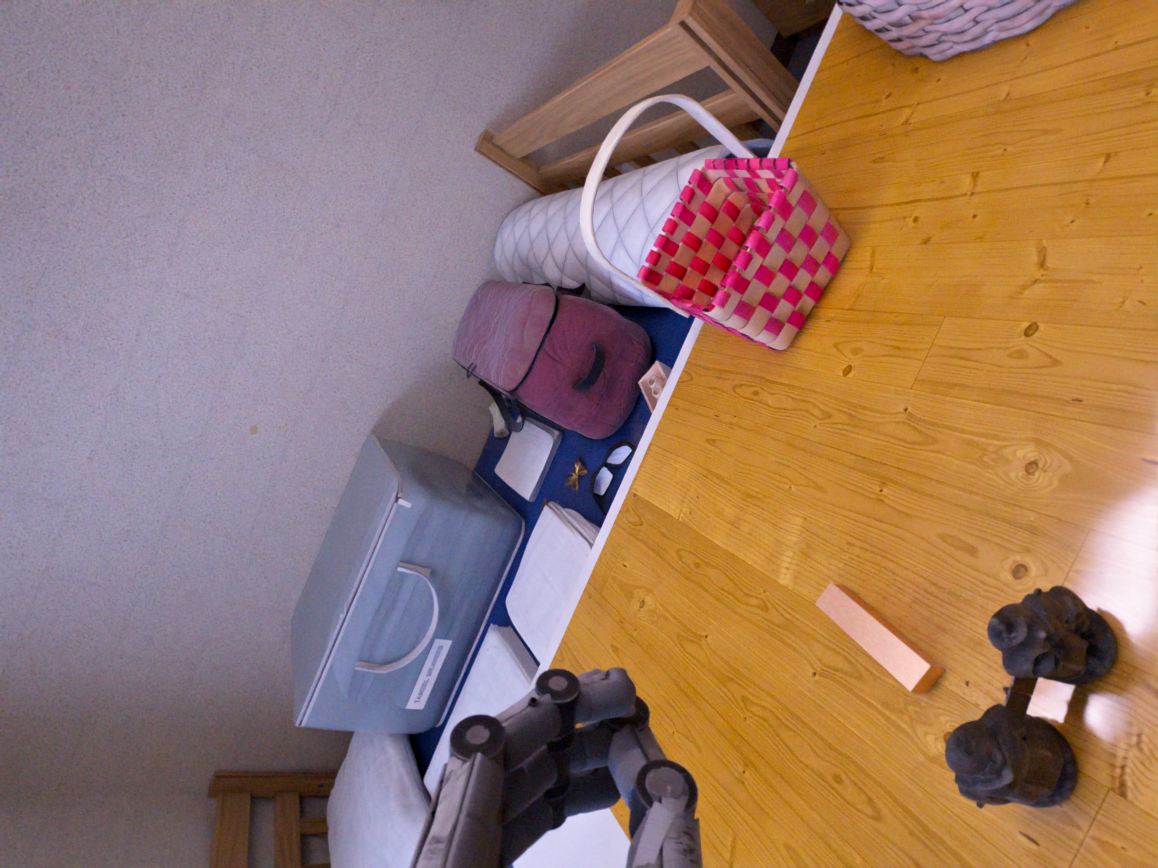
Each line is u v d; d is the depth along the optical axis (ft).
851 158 2.154
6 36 3.855
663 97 1.719
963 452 1.497
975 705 1.301
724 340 2.395
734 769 1.726
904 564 1.524
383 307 5.408
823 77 2.435
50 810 4.975
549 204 4.700
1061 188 1.515
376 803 4.475
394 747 4.805
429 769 4.411
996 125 1.723
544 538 4.027
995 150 1.700
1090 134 1.501
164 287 4.588
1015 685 1.085
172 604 5.176
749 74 2.832
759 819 1.615
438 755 4.384
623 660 2.258
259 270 4.865
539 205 4.885
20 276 4.175
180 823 5.341
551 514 4.077
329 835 5.116
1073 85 1.578
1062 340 1.398
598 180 1.743
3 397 4.293
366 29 4.808
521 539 4.750
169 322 4.659
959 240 1.699
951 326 1.633
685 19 2.640
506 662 4.101
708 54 2.802
